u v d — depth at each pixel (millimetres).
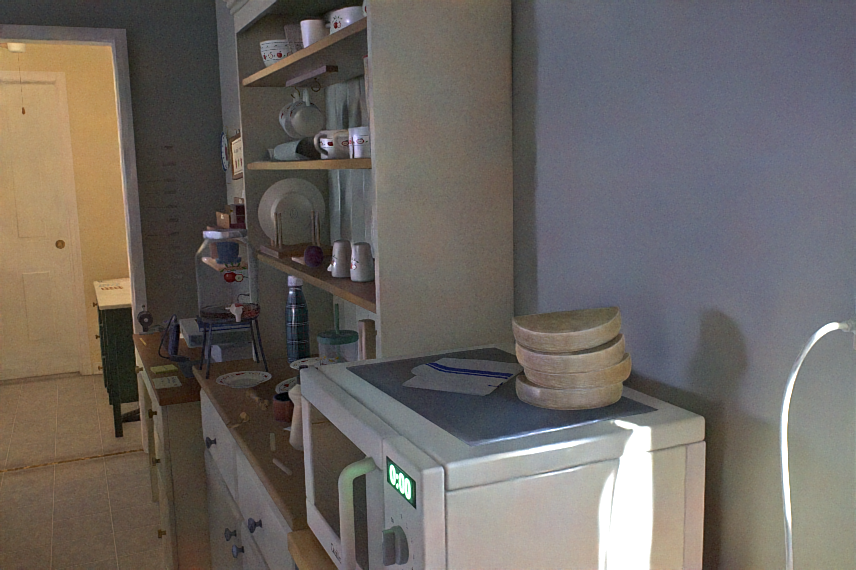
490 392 1092
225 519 2145
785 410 790
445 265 1449
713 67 1010
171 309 4141
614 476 939
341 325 2489
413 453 888
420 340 1448
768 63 932
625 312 1213
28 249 5636
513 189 1488
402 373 1210
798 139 902
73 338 5827
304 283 2509
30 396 5287
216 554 2369
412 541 875
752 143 963
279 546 1530
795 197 912
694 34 1035
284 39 2170
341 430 1087
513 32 1443
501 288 1501
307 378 1230
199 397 2535
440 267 1445
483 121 1442
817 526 922
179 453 2548
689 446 979
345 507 960
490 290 1492
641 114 1143
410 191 1404
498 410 1019
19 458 4147
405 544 885
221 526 2225
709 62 1016
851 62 834
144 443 4174
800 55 891
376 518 981
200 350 3135
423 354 1336
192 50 4020
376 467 968
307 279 1873
